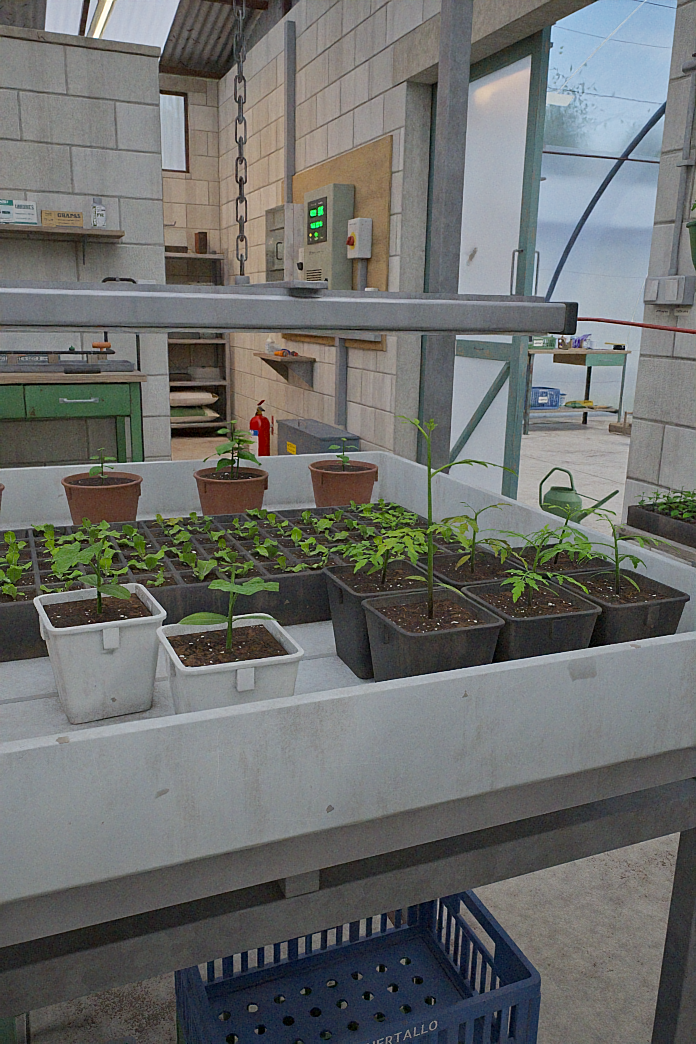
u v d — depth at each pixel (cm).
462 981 119.6
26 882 46.9
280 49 558.0
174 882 52.9
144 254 386.8
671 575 81.8
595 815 78.7
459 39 118.4
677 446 255.2
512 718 57.7
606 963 148.1
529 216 341.6
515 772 59.0
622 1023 135.6
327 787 53.2
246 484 116.5
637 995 141.3
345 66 462.1
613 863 175.3
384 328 71.6
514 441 365.1
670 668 62.4
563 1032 133.7
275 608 85.3
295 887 66.7
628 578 73.4
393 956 126.4
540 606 71.2
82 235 366.3
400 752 54.7
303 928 68.0
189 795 49.5
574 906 162.3
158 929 63.1
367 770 54.0
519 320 76.4
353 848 57.6
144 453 408.9
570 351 795.3
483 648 65.3
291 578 85.1
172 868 52.6
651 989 142.6
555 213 777.4
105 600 70.0
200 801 49.9
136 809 48.4
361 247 441.6
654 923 158.2
